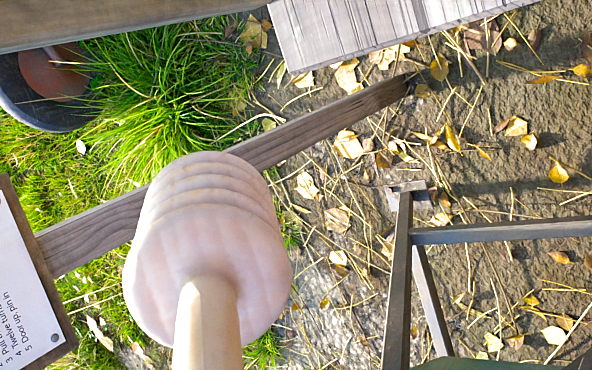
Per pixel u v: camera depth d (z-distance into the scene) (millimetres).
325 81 1392
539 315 1270
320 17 395
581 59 1053
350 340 1637
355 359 1651
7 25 261
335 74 1365
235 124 1594
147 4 322
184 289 65
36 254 597
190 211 67
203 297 61
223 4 369
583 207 1140
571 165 1126
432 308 1164
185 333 56
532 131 1142
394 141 1328
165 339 71
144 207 84
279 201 1606
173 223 66
